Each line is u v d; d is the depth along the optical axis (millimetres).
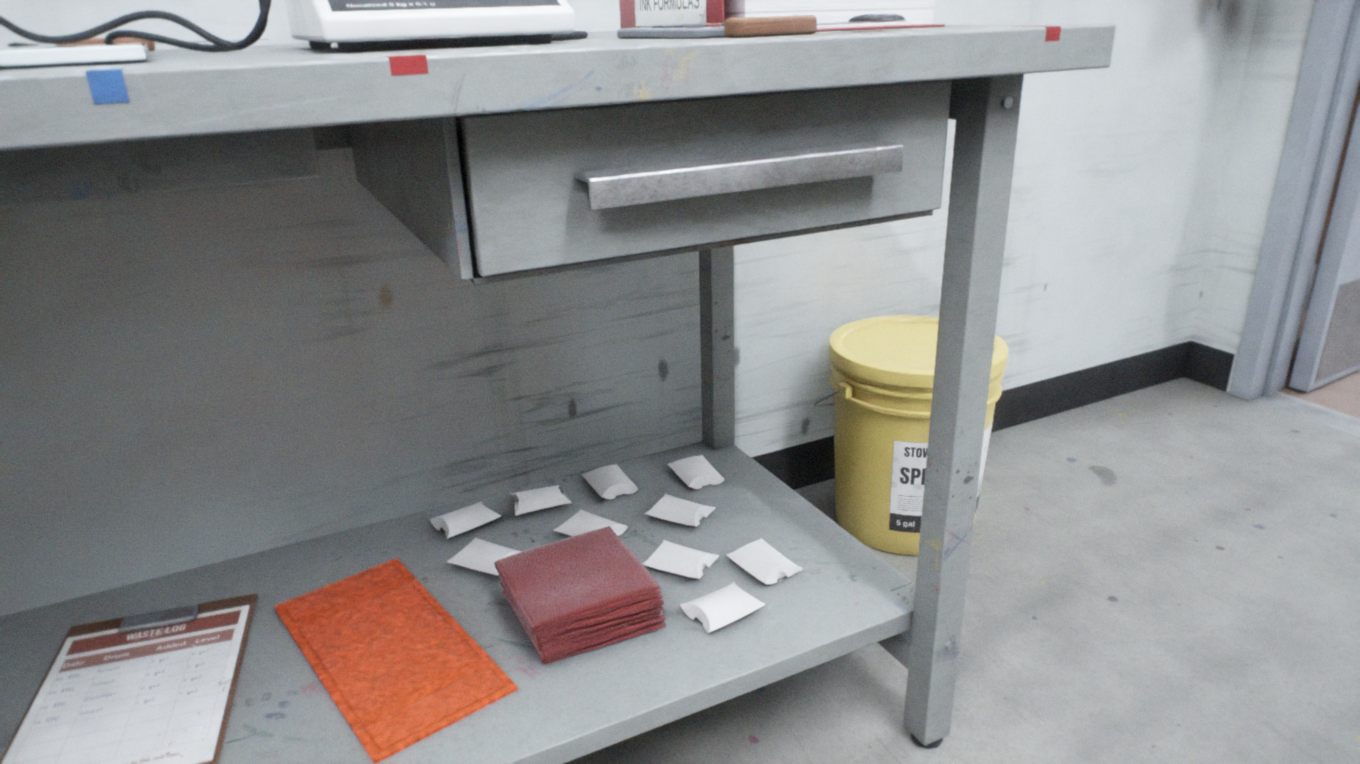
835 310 1743
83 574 1283
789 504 1402
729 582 1215
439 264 1367
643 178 693
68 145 514
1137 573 1541
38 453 1207
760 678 1060
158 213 1178
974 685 1299
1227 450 1949
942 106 842
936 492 1056
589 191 679
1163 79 1943
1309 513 1702
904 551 1609
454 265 718
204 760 938
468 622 1151
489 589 1216
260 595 1219
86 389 1208
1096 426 2080
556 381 1522
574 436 1573
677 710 1016
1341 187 2042
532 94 622
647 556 1279
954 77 780
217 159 603
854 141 810
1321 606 1442
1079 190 1938
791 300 1688
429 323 1390
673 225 756
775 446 1788
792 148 783
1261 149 2052
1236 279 2163
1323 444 1962
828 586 1200
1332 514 1696
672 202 748
